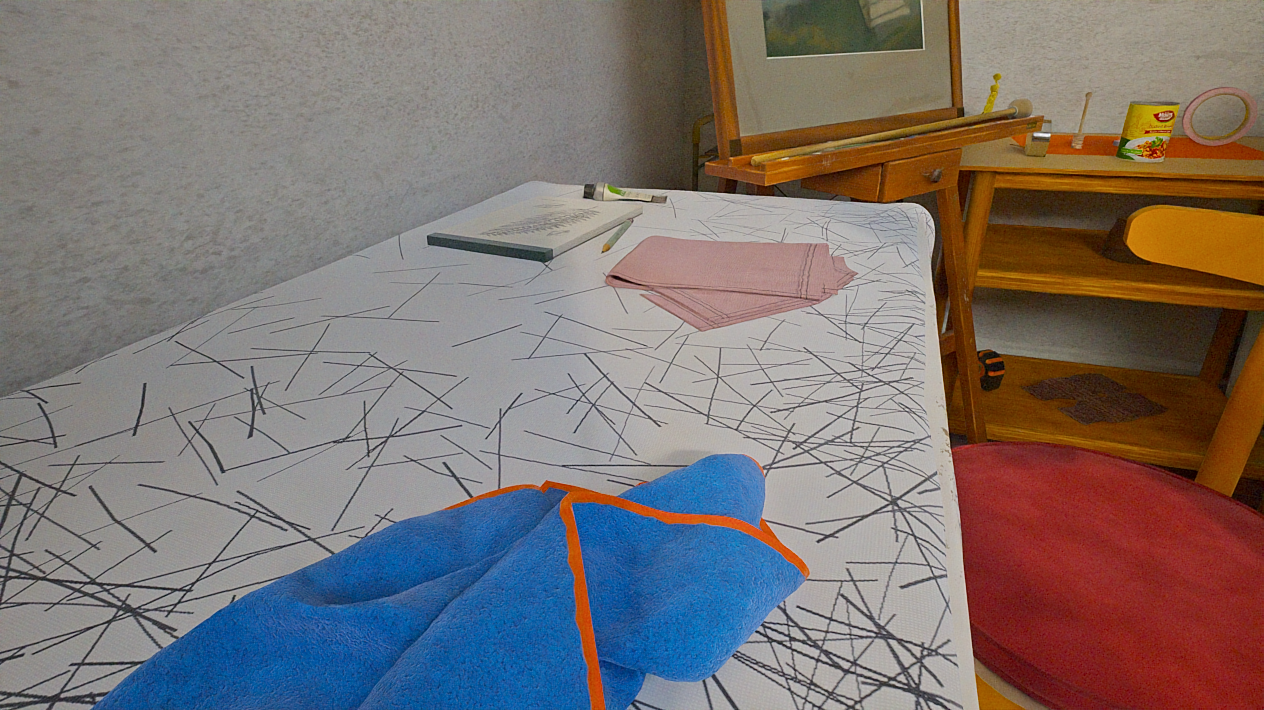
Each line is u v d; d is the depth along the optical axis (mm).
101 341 548
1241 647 555
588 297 567
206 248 624
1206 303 1256
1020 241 1559
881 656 235
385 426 384
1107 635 573
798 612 256
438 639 213
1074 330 1847
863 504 312
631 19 1521
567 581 229
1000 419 1511
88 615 261
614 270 588
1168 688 531
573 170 1337
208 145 613
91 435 383
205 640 229
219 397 421
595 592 241
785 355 458
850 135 1063
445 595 243
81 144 516
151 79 559
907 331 485
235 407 409
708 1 886
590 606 237
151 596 270
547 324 515
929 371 435
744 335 490
